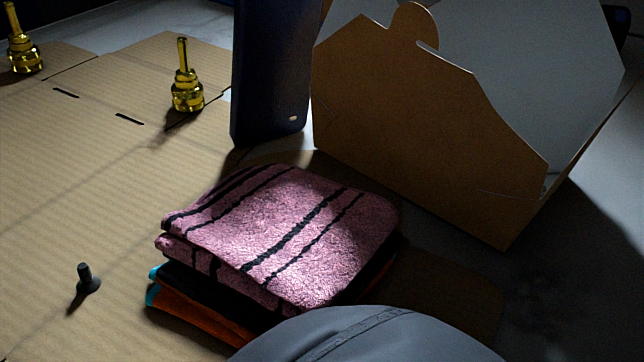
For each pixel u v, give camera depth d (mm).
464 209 388
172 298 323
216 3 777
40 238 363
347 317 185
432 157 385
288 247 329
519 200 347
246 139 462
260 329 298
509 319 338
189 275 329
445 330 191
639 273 381
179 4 763
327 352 163
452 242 394
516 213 354
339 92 419
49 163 432
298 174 400
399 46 351
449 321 330
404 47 348
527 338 327
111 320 313
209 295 313
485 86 497
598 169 488
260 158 459
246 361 173
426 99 359
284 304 302
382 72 374
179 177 429
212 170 440
